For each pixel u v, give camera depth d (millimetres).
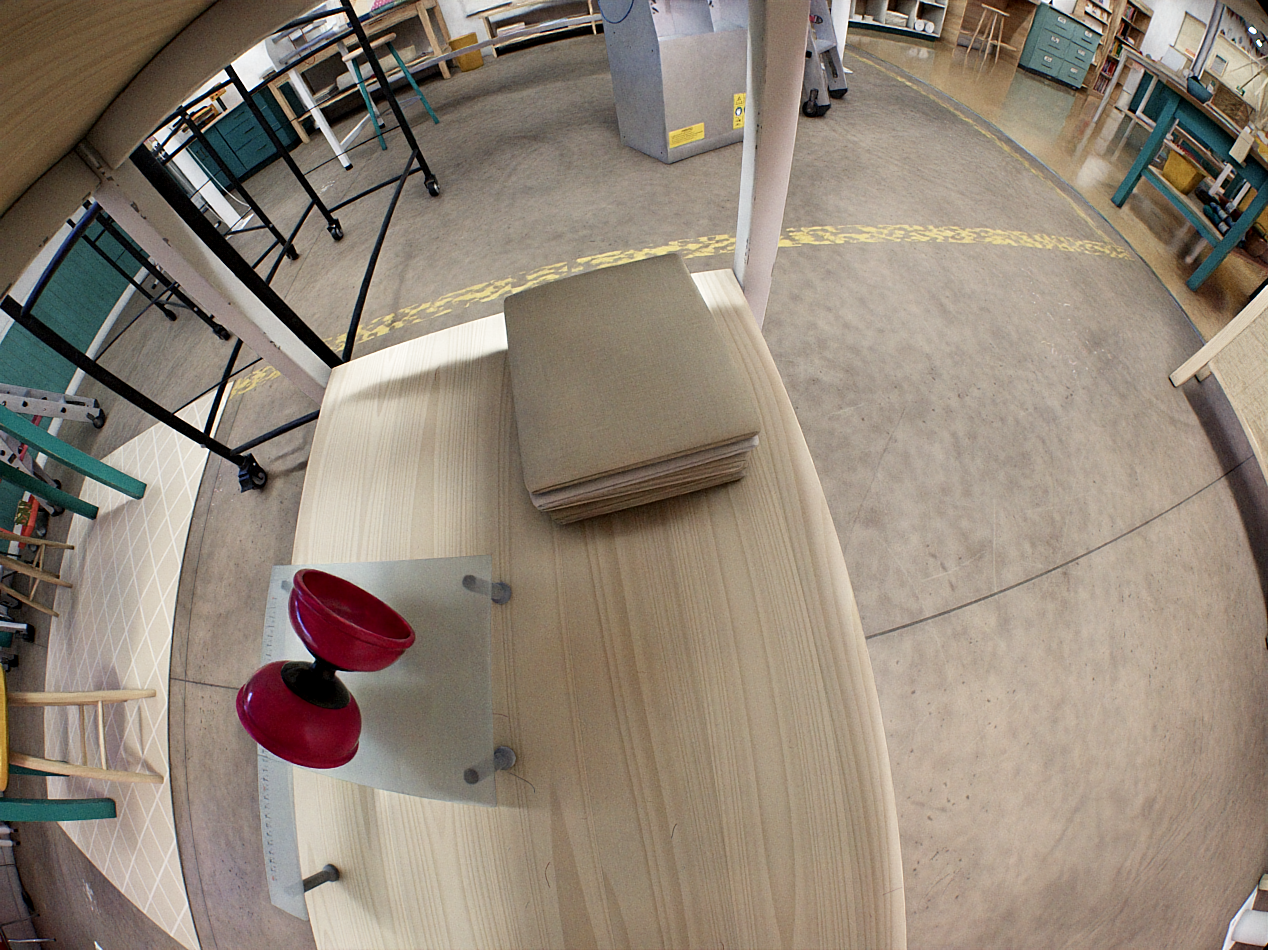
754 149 335
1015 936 271
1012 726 450
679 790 293
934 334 774
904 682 525
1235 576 368
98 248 959
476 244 1120
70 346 341
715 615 350
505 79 2140
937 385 721
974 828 396
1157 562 470
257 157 2639
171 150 1228
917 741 482
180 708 637
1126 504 537
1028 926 272
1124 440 590
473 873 273
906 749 481
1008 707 465
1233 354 367
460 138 1631
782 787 281
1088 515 553
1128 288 767
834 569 350
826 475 682
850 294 846
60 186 113
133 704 644
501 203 1213
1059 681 455
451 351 529
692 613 354
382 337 1005
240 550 797
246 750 590
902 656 541
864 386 743
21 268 100
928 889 370
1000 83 1774
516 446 449
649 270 393
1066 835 331
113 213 193
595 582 377
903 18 2250
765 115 296
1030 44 1906
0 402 676
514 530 409
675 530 387
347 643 220
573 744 320
